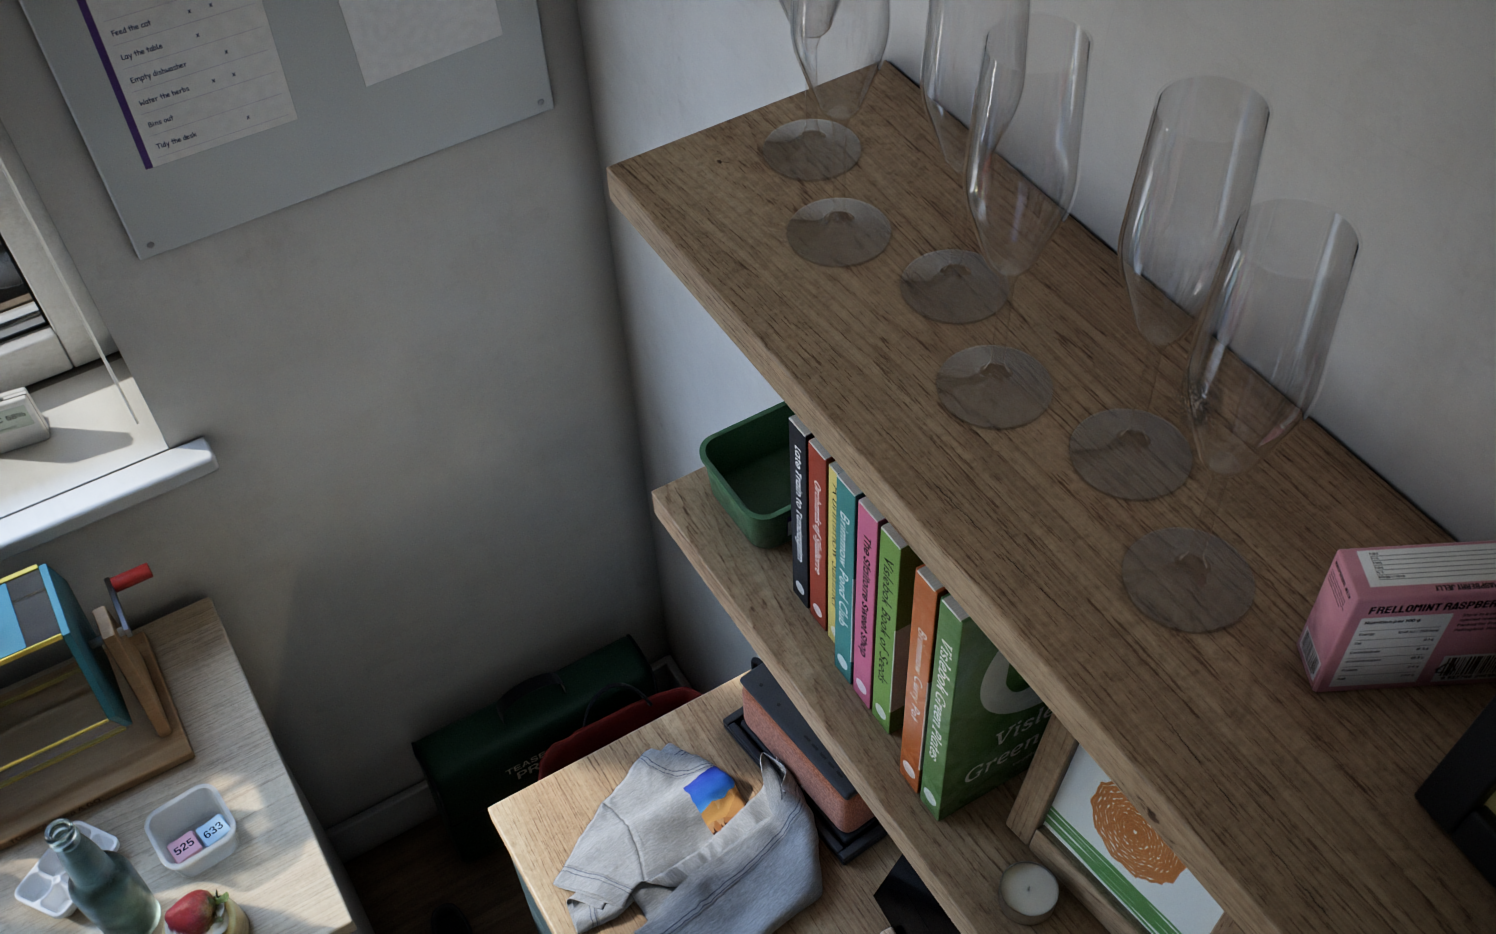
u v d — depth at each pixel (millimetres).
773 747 1446
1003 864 980
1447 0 610
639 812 1444
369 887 2287
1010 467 774
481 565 2033
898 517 772
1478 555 635
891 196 923
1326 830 635
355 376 1692
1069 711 691
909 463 779
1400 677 671
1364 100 670
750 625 1113
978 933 950
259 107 1400
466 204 1614
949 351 832
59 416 1655
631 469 2068
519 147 1601
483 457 1893
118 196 1384
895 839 1016
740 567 1148
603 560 2174
